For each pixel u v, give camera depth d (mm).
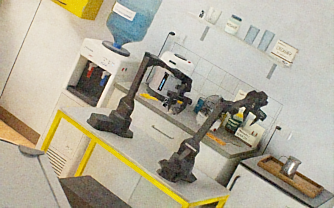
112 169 4105
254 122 3889
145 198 4010
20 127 5011
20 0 5015
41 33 4932
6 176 2224
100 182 4142
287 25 4146
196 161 3868
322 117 4057
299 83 4117
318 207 3652
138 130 3937
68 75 4395
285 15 4150
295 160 3834
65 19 4841
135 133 3859
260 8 4219
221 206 3676
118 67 4238
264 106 4201
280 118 4170
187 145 3892
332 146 4031
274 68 4178
